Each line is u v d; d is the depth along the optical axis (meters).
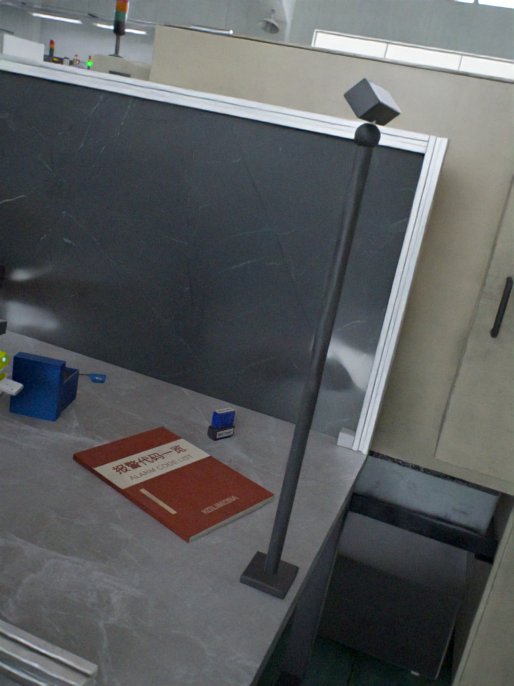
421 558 1.709
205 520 0.926
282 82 1.378
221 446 1.163
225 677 0.686
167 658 0.696
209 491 0.998
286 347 1.276
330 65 1.341
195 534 0.892
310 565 0.890
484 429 1.267
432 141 1.079
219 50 1.404
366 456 1.237
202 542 0.894
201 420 1.245
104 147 1.314
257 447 1.184
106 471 0.998
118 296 1.378
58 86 1.318
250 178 1.227
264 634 0.754
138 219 1.323
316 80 1.356
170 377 1.379
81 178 1.346
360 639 1.692
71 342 1.444
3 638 0.650
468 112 1.282
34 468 0.988
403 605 1.632
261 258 1.254
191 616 0.760
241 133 1.214
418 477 1.577
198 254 1.296
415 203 1.109
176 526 0.900
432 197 1.098
